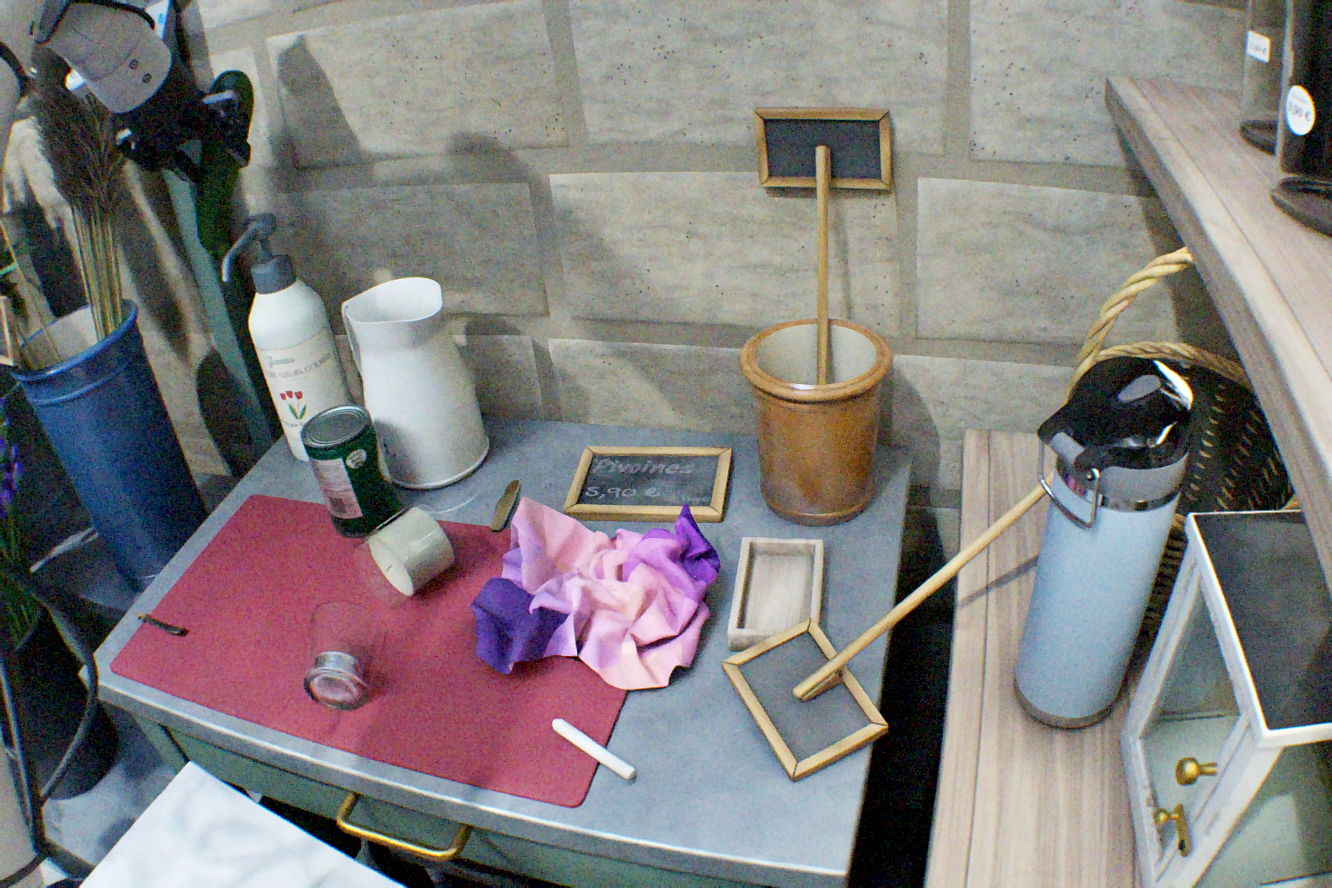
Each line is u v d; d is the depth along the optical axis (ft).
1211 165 1.521
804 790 2.004
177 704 2.364
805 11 2.397
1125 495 1.516
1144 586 1.647
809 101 2.550
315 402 3.190
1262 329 1.026
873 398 2.555
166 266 3.618
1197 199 1.380
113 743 3.675
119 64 2.035
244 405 3.634
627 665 2.307
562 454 3.202
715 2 2.451
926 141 2.517
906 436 3.101
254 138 3.124
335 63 2.863
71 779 3.395
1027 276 2.645
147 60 2.109
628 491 2.954
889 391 3.029
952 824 1.764
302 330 3.052
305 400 3.171
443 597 2.646
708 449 3.073
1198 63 2.107
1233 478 2.256
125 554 3.342
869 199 2.671
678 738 2.173
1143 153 1.733
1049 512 1.719
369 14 2.734
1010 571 2.357
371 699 2.336
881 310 2.864
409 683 2.376
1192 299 2.506
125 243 3.614
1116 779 1.769
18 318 4.162
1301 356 0.956
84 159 2.869
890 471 2.929
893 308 2.848
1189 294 2.500
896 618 2.094
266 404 3.648
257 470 3.326
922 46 2.359
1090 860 1.619
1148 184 2.371
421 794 2.098
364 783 2.163
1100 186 2.426
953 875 1.661
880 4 2.324
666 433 3.238
